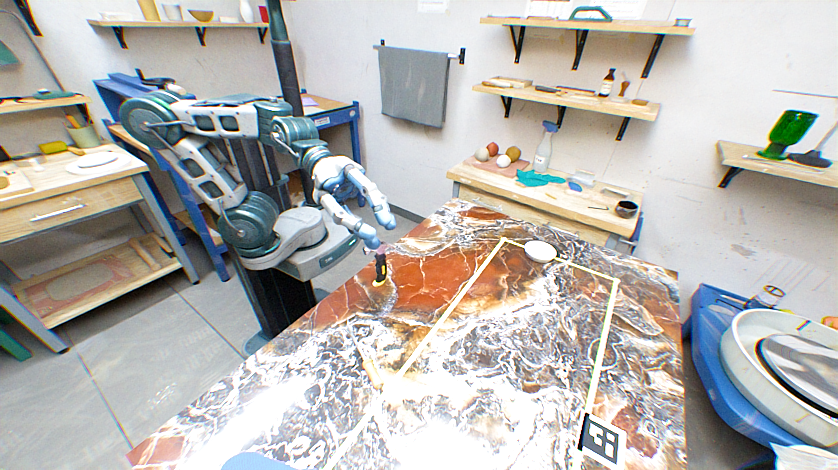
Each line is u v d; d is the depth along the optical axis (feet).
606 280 3.224
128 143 5.580
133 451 1.821
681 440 1.998
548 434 1.993
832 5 3.197
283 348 2.416
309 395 2.130
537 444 1.943
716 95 3.987
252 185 3.190
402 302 2.856
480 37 5.305
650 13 3.987
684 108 4.222
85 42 5.080
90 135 5.174
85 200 4.455
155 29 5.693
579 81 4.775
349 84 7.522
